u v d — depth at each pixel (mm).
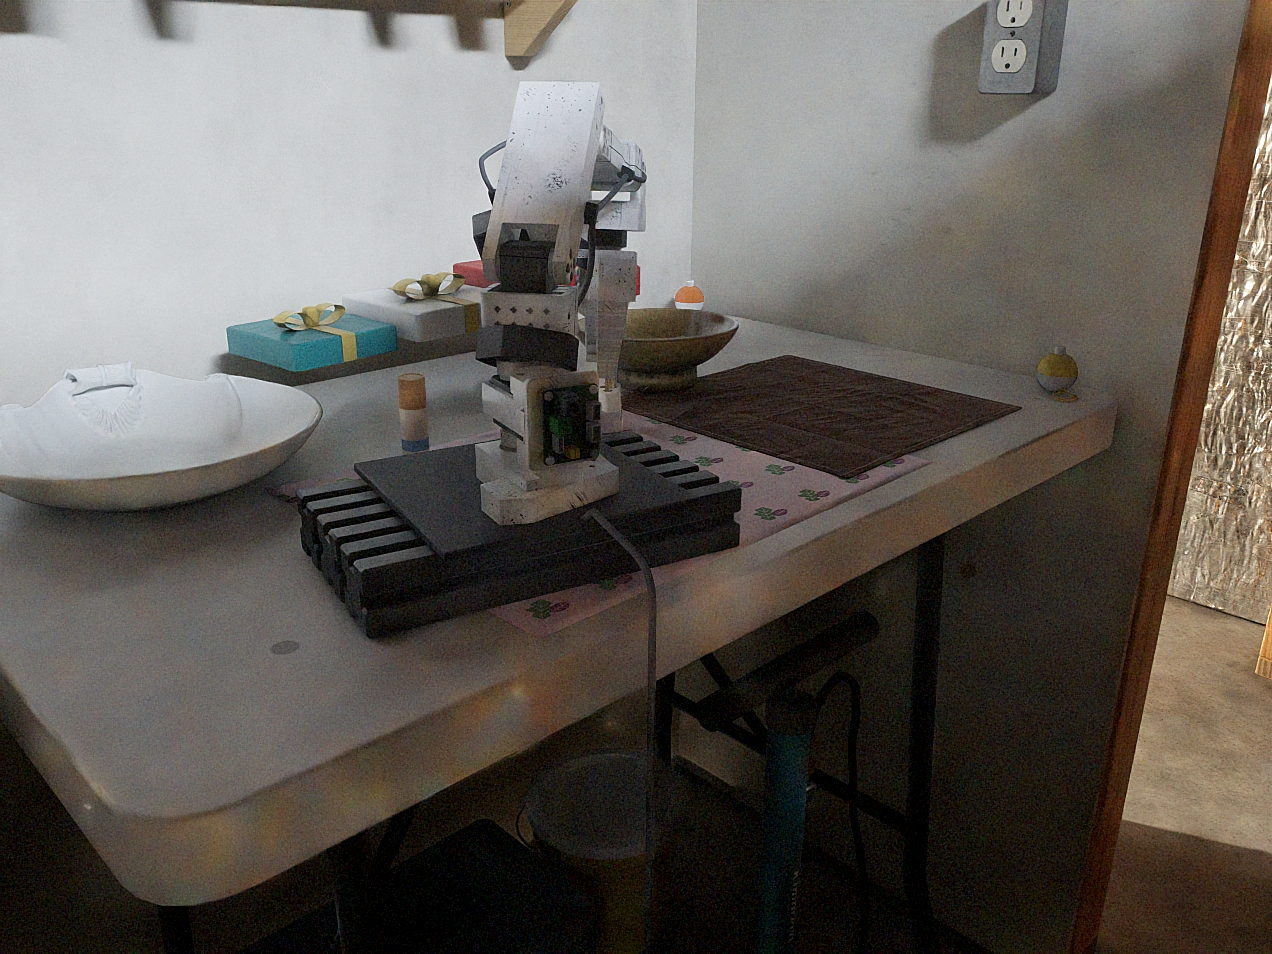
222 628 566
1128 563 1068
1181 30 920
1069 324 1053
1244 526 2093
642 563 540
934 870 1346
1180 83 931
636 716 1563
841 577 716
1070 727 1159
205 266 955
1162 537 1088
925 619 1057
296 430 809
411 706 497
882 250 1185
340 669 528
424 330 928
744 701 850
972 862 1299
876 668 1335
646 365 969
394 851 869
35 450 760
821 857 1487
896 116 1134
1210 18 902
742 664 1509
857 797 1189
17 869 975
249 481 726
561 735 1457
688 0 1277
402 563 551
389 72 1031
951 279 1133
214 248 956
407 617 561
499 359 619
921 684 1080
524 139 655
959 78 1074
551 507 592
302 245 1014
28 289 860
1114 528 1070
